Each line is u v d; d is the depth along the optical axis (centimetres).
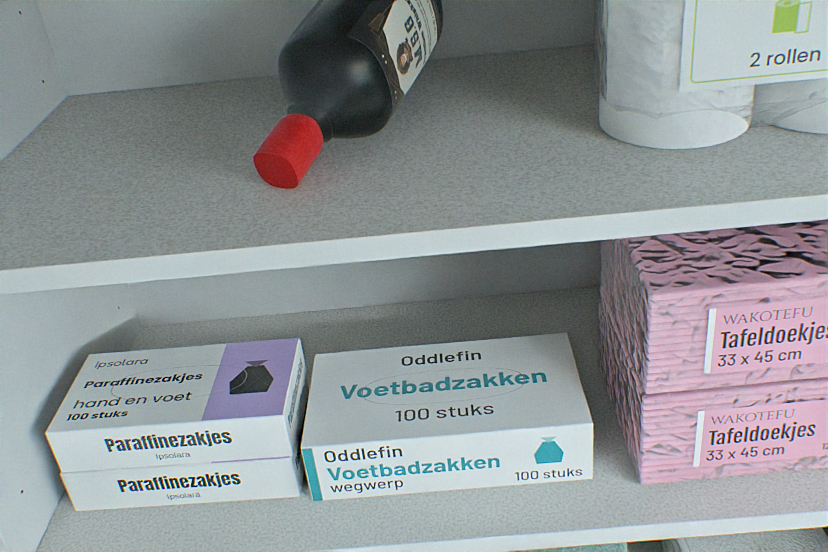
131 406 72.4
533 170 59.8
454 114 70.6
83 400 73.8
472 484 72.5
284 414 69.8
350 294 98.3
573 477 72.2
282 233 55.3
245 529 71.4
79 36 82.6
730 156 58.7
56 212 61.6
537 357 77.4
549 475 72.1
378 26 63.4
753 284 61.4
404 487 72.6
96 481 73.1
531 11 81.9
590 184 57.1
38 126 78.3
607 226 53.7
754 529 68.1
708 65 56.8
